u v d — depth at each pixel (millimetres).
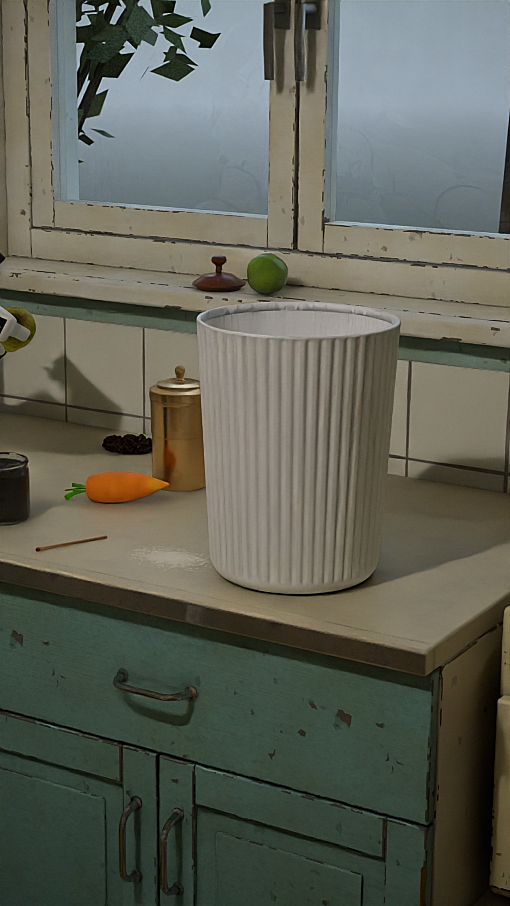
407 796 1834
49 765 2108
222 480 1914
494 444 2336
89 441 2592
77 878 2118
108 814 2074
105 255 2746
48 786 2111
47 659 2064
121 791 2056
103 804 2070
